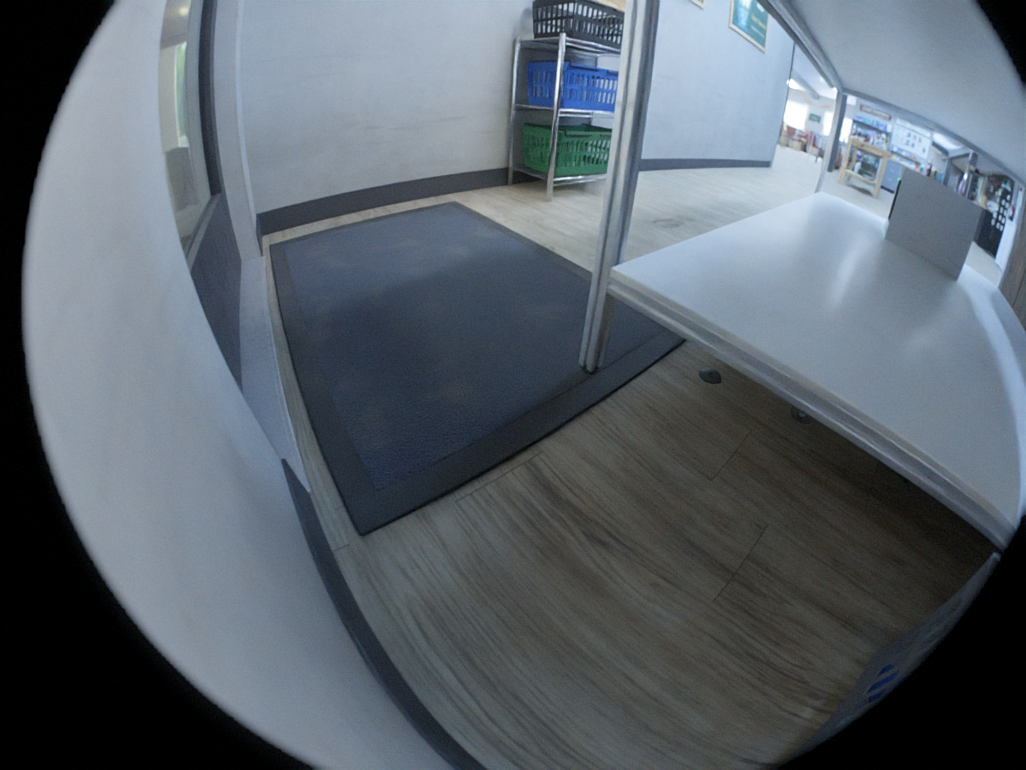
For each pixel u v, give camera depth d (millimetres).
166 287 164
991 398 287
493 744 172
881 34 497
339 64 1036
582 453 528
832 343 413
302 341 666
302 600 172
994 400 281
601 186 1906
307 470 437
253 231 931
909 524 345
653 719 199
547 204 1546
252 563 136
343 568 329
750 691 205
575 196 1689
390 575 337
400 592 321
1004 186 2865
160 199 166
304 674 94
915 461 250
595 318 615
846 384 342
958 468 206
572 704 223
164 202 175
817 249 746
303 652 114
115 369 79
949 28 236
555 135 1430
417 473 462
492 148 1635
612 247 532
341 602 243
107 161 80
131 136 107
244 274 878
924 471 239
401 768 64
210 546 101
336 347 662
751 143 3423
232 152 783
